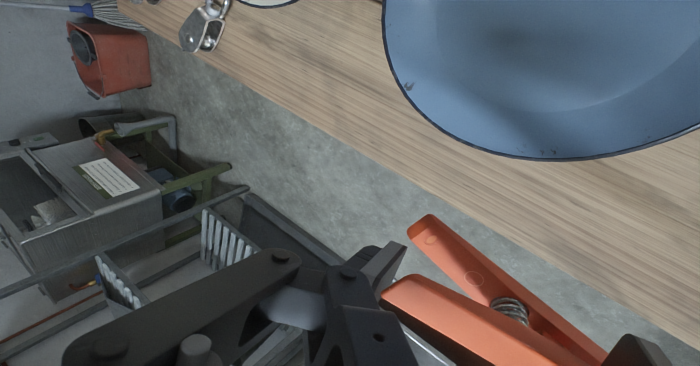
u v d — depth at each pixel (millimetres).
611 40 211
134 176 1729
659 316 268
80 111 2324
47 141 1777
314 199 1670
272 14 361
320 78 360
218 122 1864
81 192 1576
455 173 317
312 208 1710
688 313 255
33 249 1390
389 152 350
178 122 2117
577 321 1142
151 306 69
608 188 250
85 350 56
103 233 1606
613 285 278
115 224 1623
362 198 1477
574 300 1117
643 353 101
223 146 1938
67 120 2302
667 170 226
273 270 93
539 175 275
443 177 326
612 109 224
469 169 307
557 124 245
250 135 1747
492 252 1218
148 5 481
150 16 490
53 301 1649
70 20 1949
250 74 421
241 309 78
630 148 218
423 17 267
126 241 1512
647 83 210
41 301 1707
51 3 1840
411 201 1330
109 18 1713
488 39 250
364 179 1423
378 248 135
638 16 200
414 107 293
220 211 2307
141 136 2363
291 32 356
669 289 256
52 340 1588
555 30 225
